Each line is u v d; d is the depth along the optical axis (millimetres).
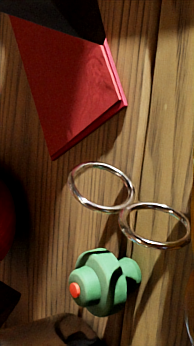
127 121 300
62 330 343
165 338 297
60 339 336
